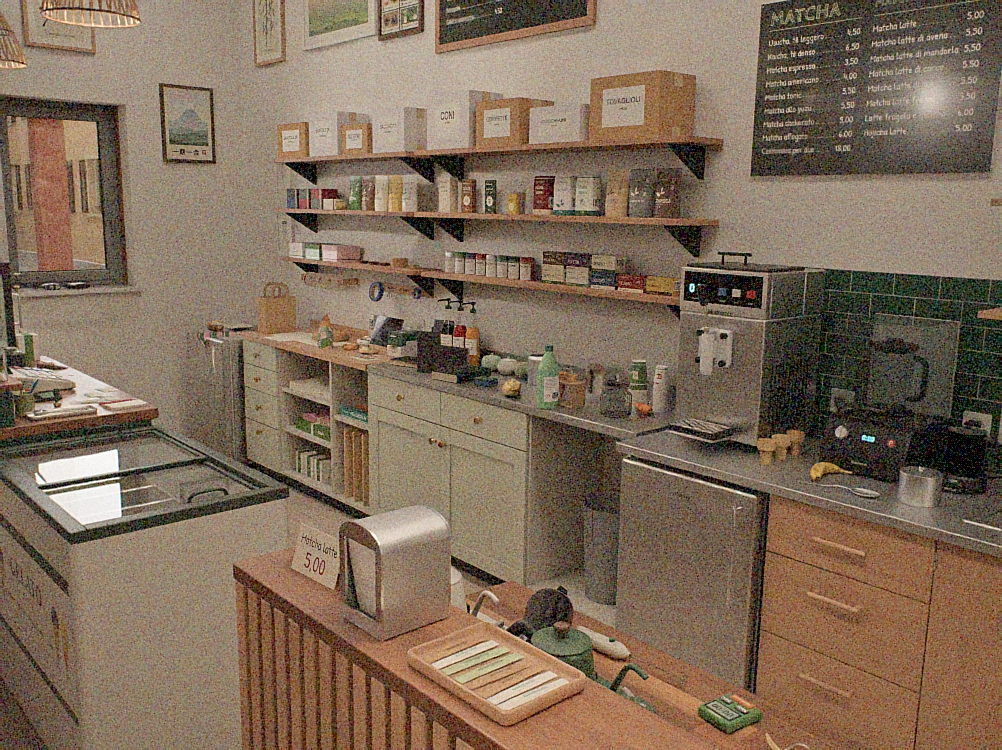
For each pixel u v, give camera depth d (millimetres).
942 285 2882
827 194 3140
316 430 5168
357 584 1308
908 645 2458
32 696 2825
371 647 1227
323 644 1301
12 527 2774
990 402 2812
